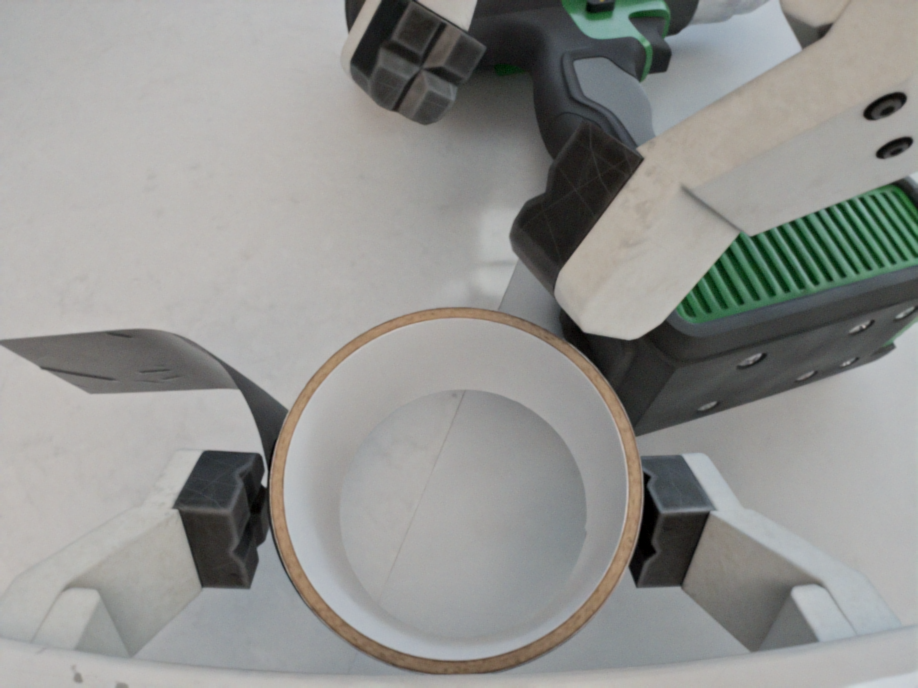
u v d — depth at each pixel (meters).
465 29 0.098
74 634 0.055
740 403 0.163
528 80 0.248
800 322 0.120
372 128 0.237
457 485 0.166
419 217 0.212
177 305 0.198
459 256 0.203
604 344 0.155
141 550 0.072
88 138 0.247
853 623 0.060
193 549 0.081
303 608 0.149
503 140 0.230
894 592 0.144
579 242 0.056
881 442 0.166
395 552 0.156
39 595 0.059
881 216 0.132
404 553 0.158
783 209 0.054
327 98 0.248
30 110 0.264
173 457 0.088
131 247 0.212
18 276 0.209
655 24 0.211
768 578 0.074
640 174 0.051
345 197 0.218
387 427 0.173
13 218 0.225
